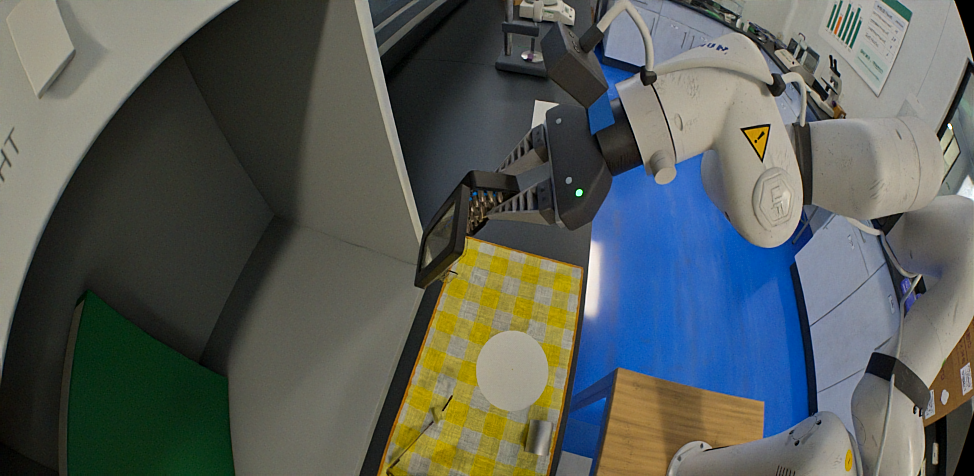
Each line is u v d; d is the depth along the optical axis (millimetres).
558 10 1077
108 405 110
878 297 446
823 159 137
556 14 1090
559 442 359
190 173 334
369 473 340
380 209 393
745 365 1075
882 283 427
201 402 282
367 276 477
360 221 439
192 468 207
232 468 286
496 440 366
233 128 362
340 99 263
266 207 533
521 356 428
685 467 316
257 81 270
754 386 1004
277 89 273
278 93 278
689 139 175
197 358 375
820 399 726
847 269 722
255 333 420
